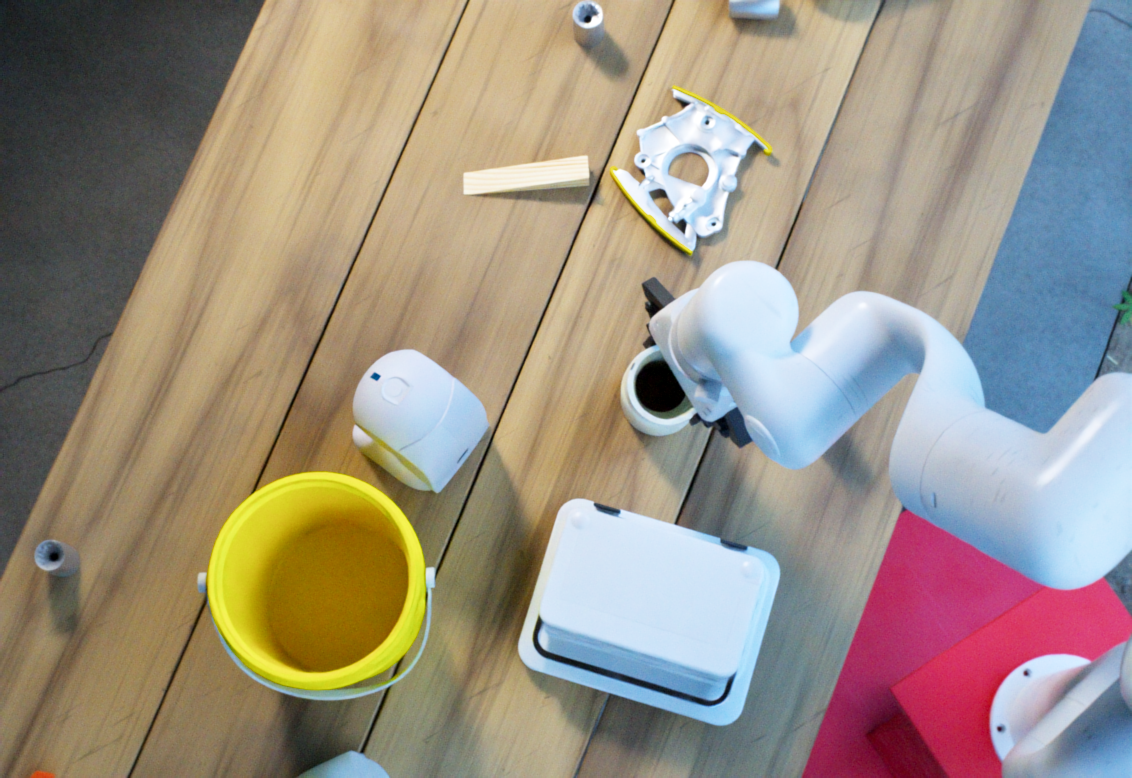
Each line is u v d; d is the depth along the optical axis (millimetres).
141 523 1800
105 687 1771
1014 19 1862
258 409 1817
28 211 2712
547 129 1861
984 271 1813
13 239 2704
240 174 1865
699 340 1417
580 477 1790
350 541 1784
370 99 1875
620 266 1830
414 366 1674
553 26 1882
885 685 2514
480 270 1835
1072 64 2687
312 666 1763
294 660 1762
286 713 1759
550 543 1763
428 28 1887
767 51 1867
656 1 1882
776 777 1728
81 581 1792
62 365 2664
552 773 1737
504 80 1873
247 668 1662
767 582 1736
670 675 1727
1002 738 1711
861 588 1758
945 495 1237
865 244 1824
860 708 2510
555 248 1836
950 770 1717
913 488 1266
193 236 1855
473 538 1783
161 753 1757
